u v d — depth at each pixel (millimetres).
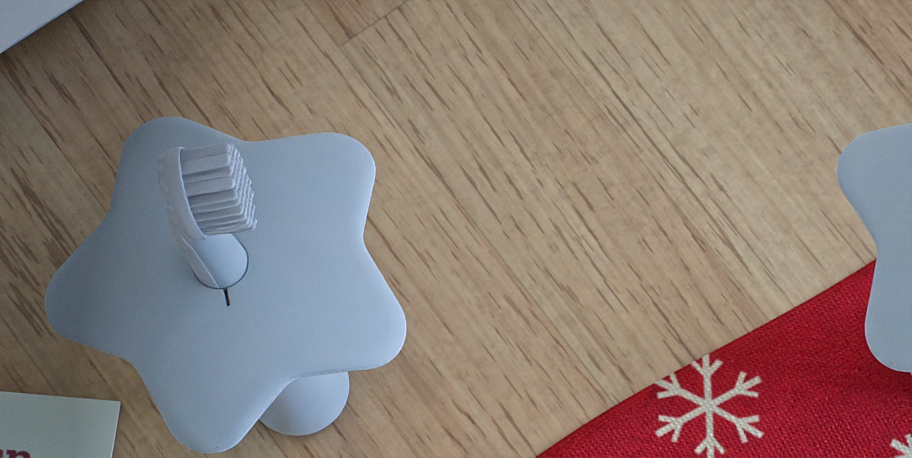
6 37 609
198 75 622
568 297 605
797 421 595
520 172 614
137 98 620
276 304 496
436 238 609
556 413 596
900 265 498
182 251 480
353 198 506
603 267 607
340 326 498
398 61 623
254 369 494
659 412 596
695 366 599
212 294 495
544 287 605
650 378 599
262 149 508
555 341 601
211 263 483
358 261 502
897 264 499
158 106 620
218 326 494
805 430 594
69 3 615
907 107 618
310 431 590
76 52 624
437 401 597
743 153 615
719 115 618
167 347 495
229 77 622
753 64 622
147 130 512
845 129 616
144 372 495
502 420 596
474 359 600
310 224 502
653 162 614
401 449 594
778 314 603
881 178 505
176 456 594
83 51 624
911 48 622
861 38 623
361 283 501
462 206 611
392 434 595
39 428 595
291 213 502
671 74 621
